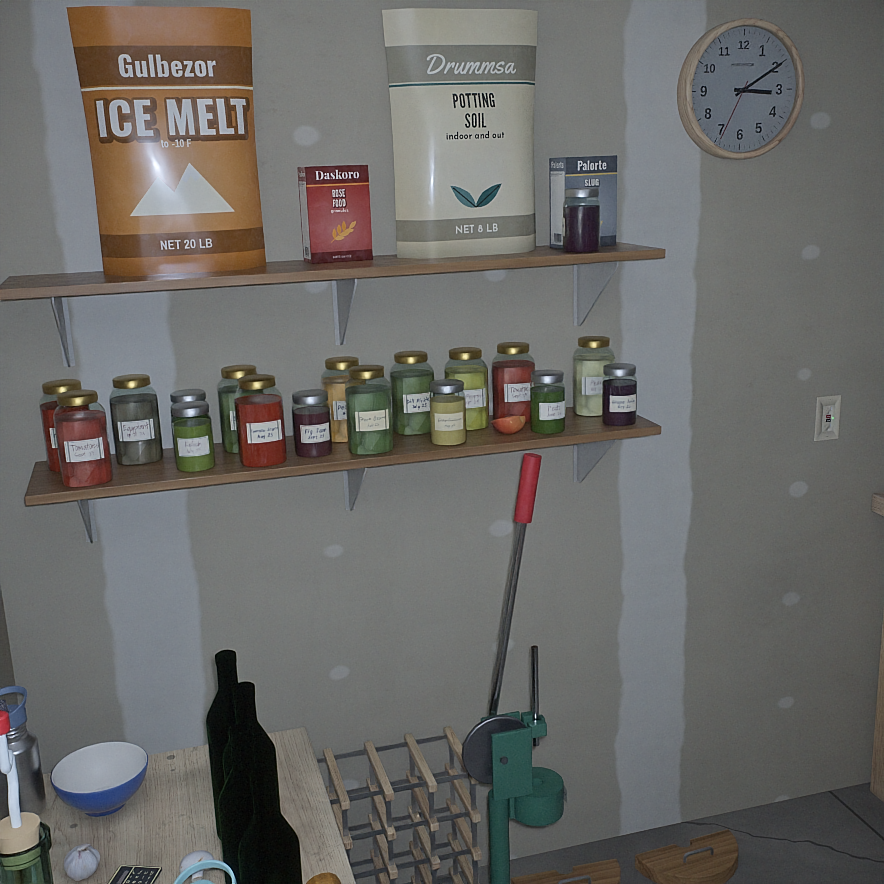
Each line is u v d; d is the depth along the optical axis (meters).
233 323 2.229
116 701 2.358
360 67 2.177
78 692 2.328
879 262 2.640
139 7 1.934
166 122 1.960
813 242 2.574
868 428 2.753
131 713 2.374
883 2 2.472
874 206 2.597
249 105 2.039
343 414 2.225
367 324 2.311
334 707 2.513
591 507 2.579
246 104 2.026
